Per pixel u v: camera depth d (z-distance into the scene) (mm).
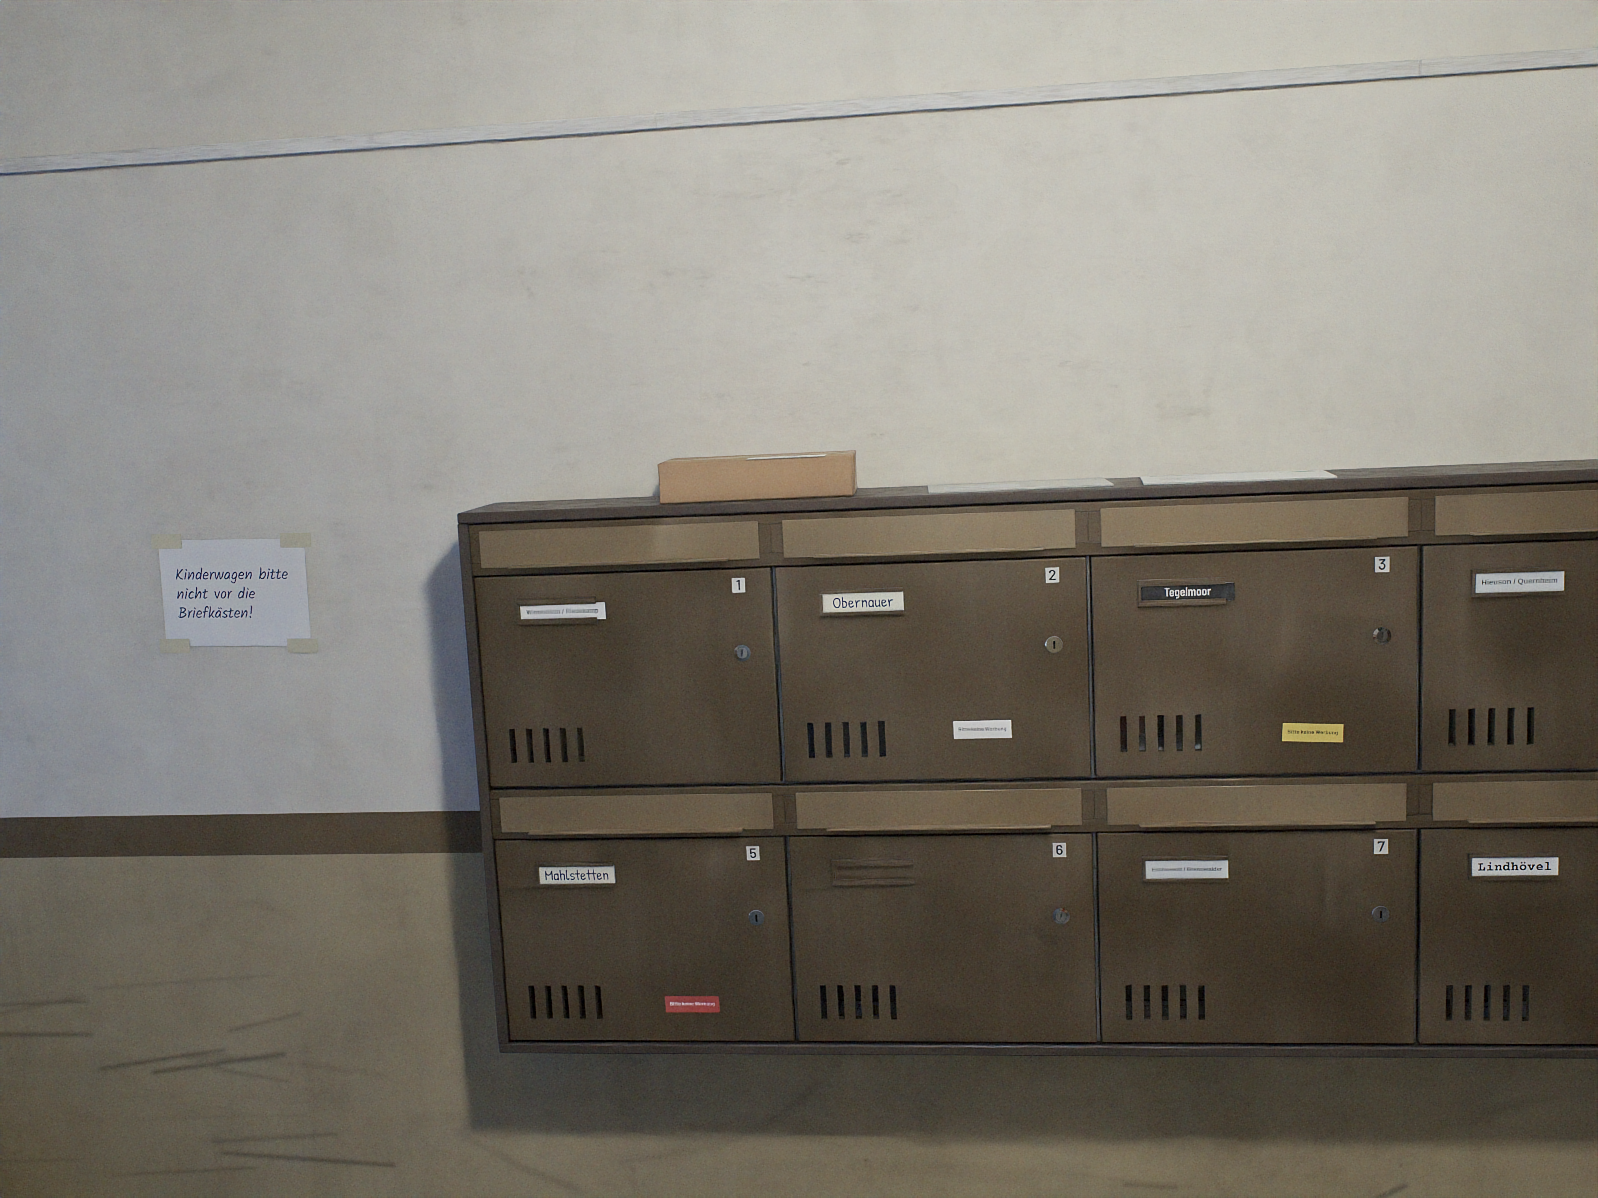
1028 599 1916
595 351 2087
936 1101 2184
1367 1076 2107
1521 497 1827
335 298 2118
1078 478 2013
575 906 2044
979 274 2014
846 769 1974
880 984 2010
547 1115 2256
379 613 2176
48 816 2280
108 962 2303
